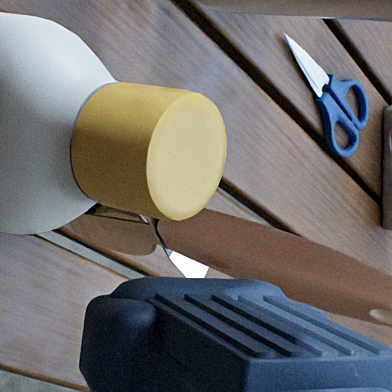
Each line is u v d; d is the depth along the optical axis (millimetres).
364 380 108
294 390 103
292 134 568
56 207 230
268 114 540
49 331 419
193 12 471
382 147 684
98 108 210
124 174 202
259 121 533
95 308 126
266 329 116
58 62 223
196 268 355
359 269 289
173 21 449
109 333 119
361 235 684
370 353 110
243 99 515
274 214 570
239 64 523
